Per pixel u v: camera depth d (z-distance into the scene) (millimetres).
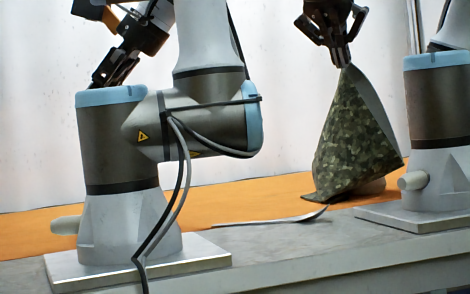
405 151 2075
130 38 1361
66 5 1864
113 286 975
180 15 1070
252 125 1051
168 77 1927
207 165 1945
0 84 1821
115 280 977
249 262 1024
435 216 1106
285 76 1994
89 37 1886
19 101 1833
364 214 1228
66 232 1083
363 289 1054
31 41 1850
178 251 1060
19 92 1834
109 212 1030
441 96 1145
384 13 2045
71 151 1868
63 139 1863
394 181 1622
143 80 1905
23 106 1839
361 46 2034
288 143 1999
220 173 1948
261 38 1968
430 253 1065
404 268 1067
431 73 1146
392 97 2055
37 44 1851
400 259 1055
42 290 997
